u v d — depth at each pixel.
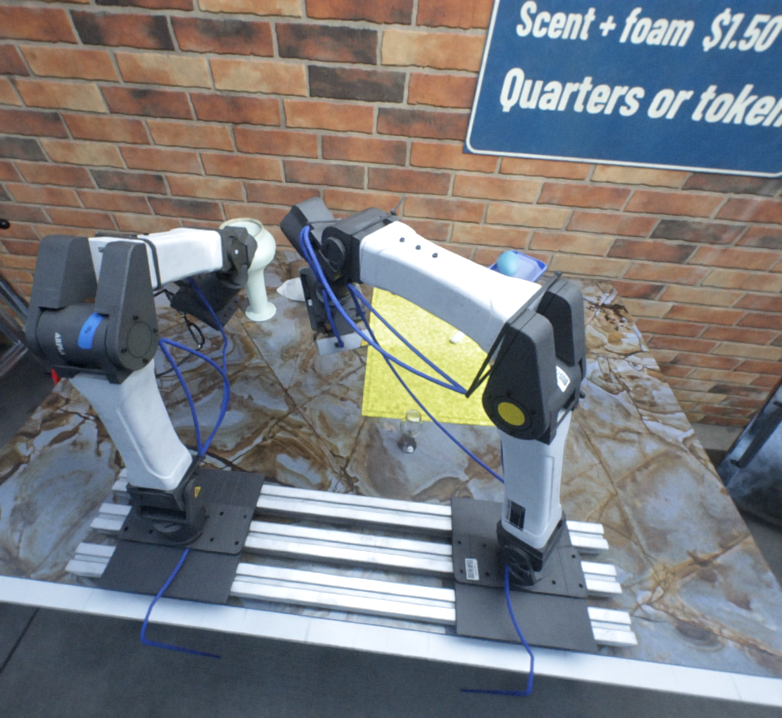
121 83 0.993
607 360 0.947
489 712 1.085
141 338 0.372
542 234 1.172
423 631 0.564
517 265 1.020
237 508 0.615
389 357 0.384
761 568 0.634
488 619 0.534
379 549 0.602
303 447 0.755
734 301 1.272
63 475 0.699
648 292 1.284
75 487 0.684
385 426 0.794
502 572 0.558
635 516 0.685
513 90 0.905
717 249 1.144
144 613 0.564
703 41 0.803
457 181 1.082
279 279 1.124
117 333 0.339
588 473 0.739
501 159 1.025
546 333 0.292
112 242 0.349
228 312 0.715
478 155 1.024
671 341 1.433
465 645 0.552
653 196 1.051
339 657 1.156
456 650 0.548
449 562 0.587
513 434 0.352
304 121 1.011
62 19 0.905
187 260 0.474
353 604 0.545
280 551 0.592
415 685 1.119
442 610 0.544
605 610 0.551
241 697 1.088
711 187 1.017
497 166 1.040
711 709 1.106
